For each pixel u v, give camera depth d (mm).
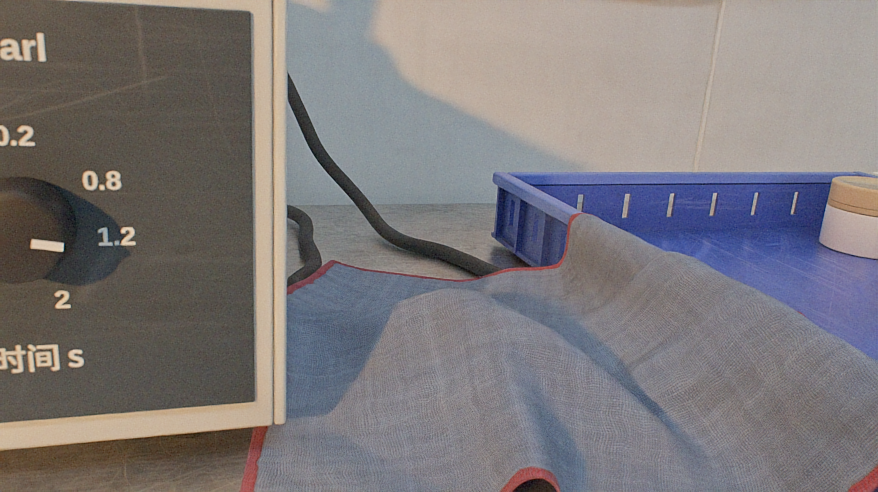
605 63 646
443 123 622
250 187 223
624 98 661
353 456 257
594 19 631
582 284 385
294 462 251
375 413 276
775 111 709
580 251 390
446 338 294
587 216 392
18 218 193
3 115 200
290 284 392
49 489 232
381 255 476
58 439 232
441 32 599
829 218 526
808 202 577
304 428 272
